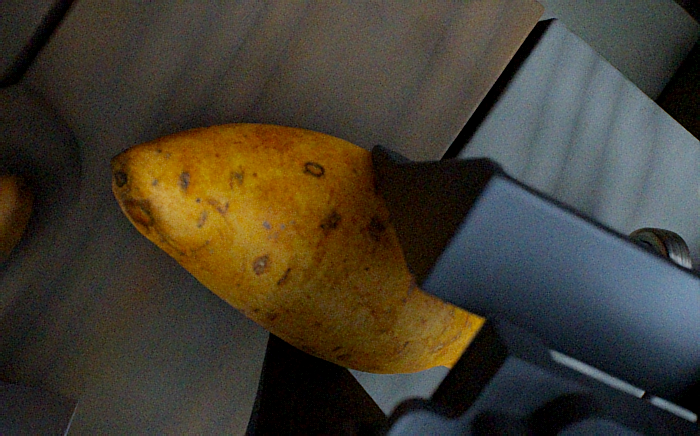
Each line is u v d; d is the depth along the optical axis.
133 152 0.141
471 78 0.204
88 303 0.192
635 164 0.220
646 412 0.088
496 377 0.084
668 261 0.099
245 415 0.208
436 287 0.099
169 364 0.200
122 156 0.141
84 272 0.190
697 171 0.226
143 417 0.201
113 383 0.198
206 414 0.205
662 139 0.221
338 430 0.106
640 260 0.098
